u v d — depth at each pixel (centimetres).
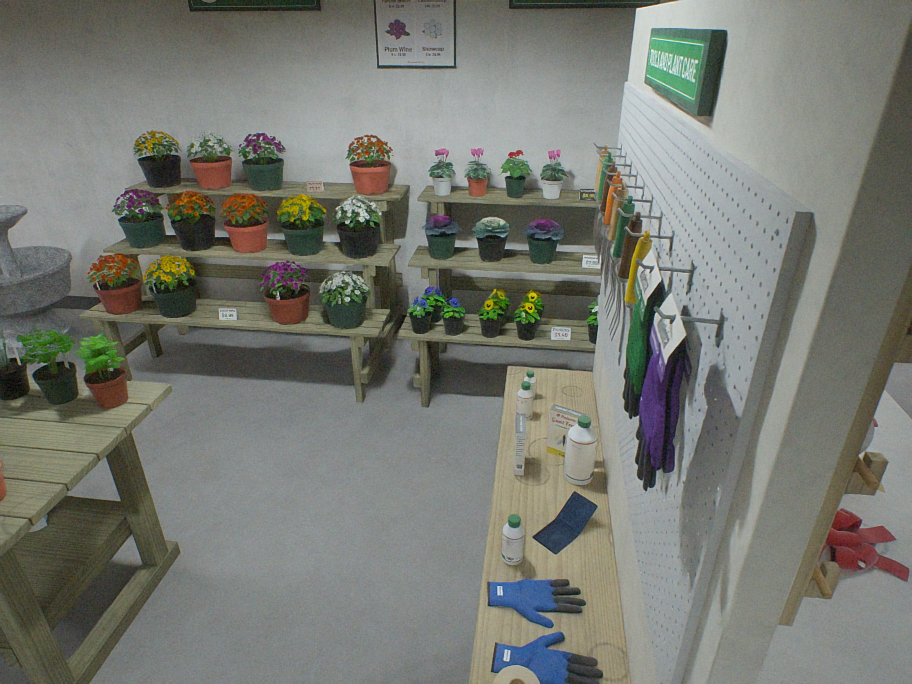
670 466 78.6
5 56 346.8
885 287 51.9
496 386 329.1
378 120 333.8
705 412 81.1
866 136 48.1
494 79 315.8
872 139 47.2
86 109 354.5
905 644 93.4
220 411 308.9
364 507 246.9
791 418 59.0
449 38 308.2
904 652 92.2
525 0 295.7
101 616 201.8
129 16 327.0
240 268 387.1
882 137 46.6
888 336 62.0
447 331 291.0
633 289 110.8
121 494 198.3
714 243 81.7
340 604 205.5
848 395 57.0
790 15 64.7
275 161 343.0
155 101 346.5
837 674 89.1
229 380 335.9
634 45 180.4
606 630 137.7
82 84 348.0
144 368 348.1
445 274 342.3
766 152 69.2
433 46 311.0
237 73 332.8
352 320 296.3
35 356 173.3
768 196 63.6
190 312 314.1
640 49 168.2
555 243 298.7
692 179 95.7
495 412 307.0
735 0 84.4
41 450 162.7
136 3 323.4
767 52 70.8
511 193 318.7
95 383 177.0
